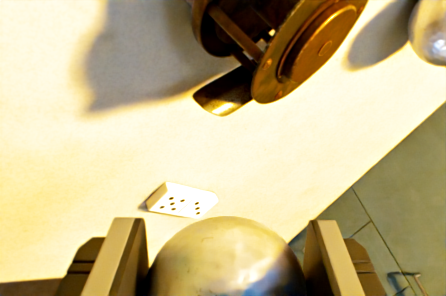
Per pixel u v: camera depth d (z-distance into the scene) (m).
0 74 0.189
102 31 0.192
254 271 0.105
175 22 0.204
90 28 0.189
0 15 0.169
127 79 0.219
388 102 0.341
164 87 0.233
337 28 0.179
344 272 0.102
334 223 0.121
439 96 0.368
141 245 0.115
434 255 1.425
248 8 0.188
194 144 0.283
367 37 0.269
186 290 0.102
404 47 0.293
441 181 1.410
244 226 0.113
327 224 0.120
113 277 0.094
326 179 0.406
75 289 0.096
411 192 1.476
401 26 0.274
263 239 0.112
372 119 0.352
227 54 0.207
